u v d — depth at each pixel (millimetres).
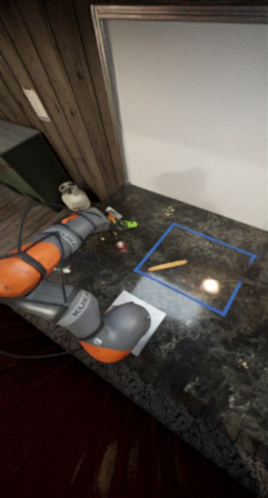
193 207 1321
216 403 760
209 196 1165
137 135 1021
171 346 877
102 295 1026
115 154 1399
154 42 629
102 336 503
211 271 1061
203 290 1007
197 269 1072
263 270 991
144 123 931
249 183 935
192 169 1040
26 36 919
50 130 1546
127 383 1410
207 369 822
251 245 1133
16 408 795
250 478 1128
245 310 940
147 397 1359
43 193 2026
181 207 1328
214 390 783
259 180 892
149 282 1049
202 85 669
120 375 1439
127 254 1153
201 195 1195
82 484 652
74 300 464
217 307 956
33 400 882
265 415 733
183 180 1155
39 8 782
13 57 1079
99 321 510
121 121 991
